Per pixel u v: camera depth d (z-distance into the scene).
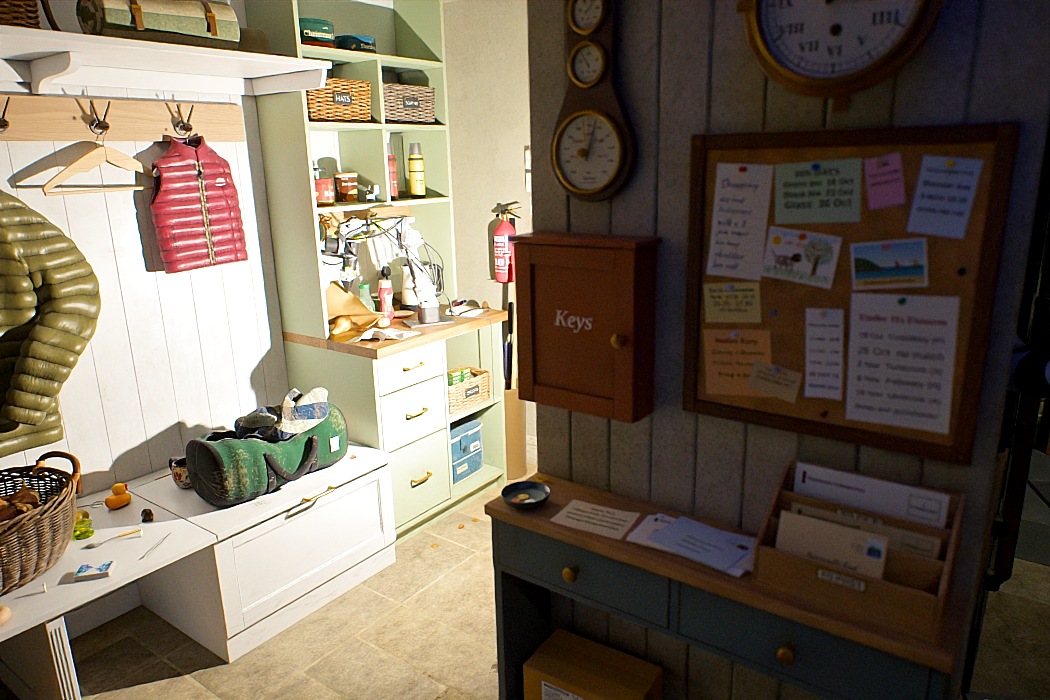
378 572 2.886
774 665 1.180
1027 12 0.950
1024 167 0.988
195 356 2.773
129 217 2.507
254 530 2.372
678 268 1.325
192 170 2.571
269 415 2.521
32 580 2.000
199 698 2.227
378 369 2.795
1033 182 0.986
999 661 2.301
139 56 2.162
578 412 1.534
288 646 2.457
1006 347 1.048
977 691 2.177
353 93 2.878
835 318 1.165
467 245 3.827
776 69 1.073
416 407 2.996
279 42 2.674
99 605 2.584
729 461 1.350
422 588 2.771
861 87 1.022
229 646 2.368
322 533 2.619
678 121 1.263
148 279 2.589
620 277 1.294
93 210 2.412
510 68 3.422
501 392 3.459
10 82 2.178
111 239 2.470
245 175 2.839
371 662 2.368
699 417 1.368
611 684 1.483
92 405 2.493
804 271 1.177
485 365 3.481
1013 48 0.967
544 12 1.370
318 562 2.623
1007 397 1.541
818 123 1.130
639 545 1.317
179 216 2.561
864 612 1.083
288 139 2.767
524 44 3.348
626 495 1.508
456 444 3.360
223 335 2.855
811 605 1.131
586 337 1.375
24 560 1.928
